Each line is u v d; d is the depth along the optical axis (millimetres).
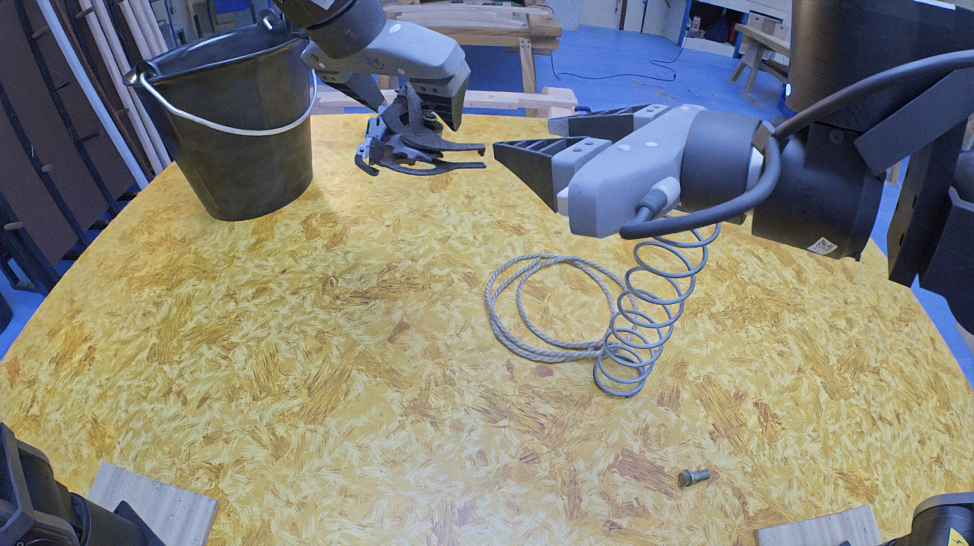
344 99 1553
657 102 3071
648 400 403
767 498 318
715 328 473
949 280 96
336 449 357
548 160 176
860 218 122
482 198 656
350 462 348
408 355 438
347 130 843
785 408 388
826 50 104
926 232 105
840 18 93
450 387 412
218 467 329
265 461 340
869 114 102
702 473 333
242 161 526
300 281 512
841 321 482
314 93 614
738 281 536
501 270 531
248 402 383
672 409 394
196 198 657
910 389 391
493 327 462
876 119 101
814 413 381
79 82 1186
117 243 564
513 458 359
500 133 835
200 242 566
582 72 3529
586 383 418
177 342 430
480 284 518
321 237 577
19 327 1216
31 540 133
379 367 425
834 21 96
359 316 474
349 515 313
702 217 117
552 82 3241
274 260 540
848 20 91
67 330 424
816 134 123
